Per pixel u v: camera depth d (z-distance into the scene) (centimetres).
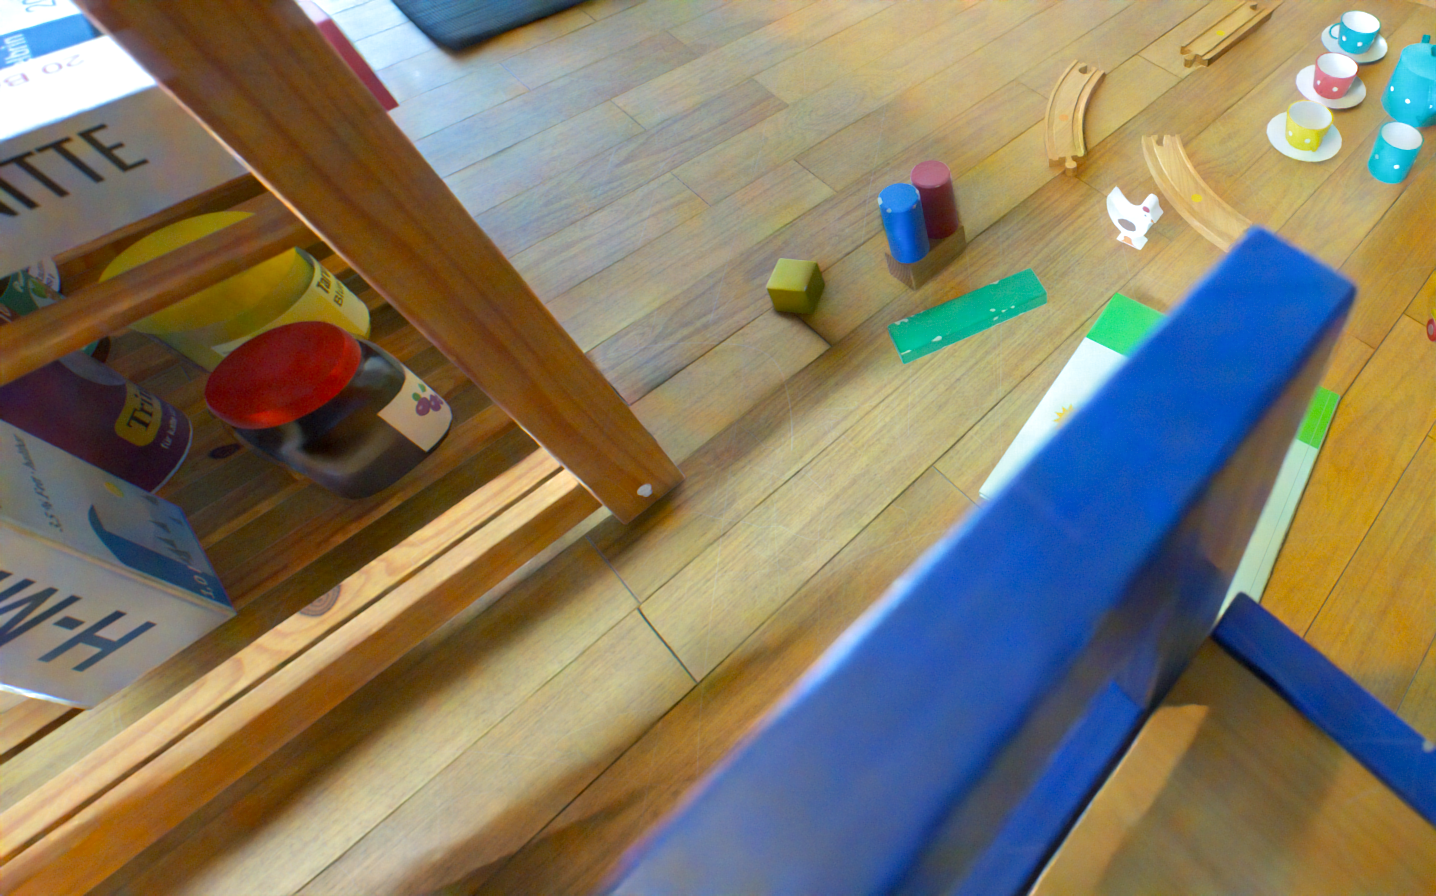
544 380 43.7
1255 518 19.4
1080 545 10.0
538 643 50.4
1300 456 61.4
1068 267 73.3
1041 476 10.6
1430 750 23.5
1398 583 56.5
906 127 84.2
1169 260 74.6
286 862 42.8
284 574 45.5
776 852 7.8
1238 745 23.4
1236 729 23.7
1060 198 78.9
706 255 71.3
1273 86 93.1
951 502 58.2
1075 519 10.2
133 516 42.1
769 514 56.7
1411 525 59.4
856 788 8.2
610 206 74.3
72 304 30.3
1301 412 15.2
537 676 49.2
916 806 8.1
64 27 33.8
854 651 9.0
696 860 7.8
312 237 33.9
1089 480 10.6
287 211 33.8
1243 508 15.8
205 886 42.0
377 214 33.4
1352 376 67.6
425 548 46.6
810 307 67.2
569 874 43.3
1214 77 93.5
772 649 51.1
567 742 47.1
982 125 85.2
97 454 44.6
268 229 33.2
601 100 83.7
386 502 48.2
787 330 66.8
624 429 50.1
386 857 43.2
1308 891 21.3
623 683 49.3
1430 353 69.7
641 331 65.8
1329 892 21.3
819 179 78.6
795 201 76.3
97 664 39.5
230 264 32.2
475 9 90.7
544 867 43.4
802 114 84.4
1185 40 97.9
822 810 8.1
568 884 43.0
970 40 94.9
